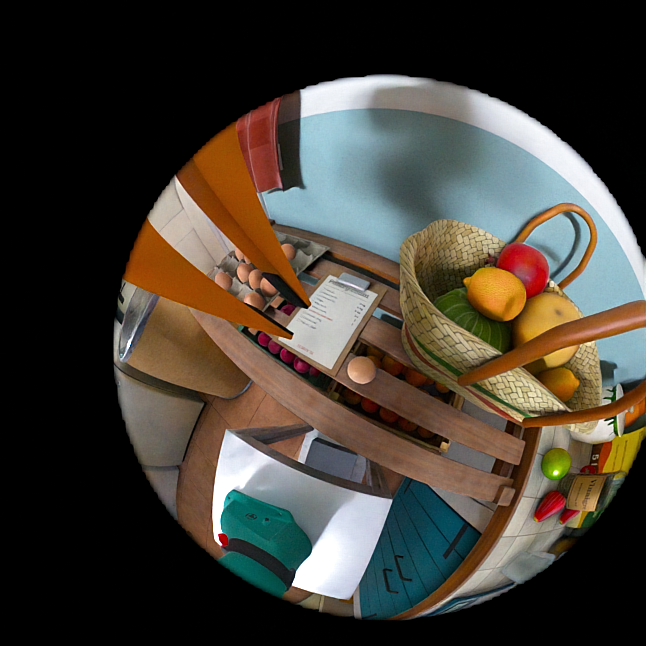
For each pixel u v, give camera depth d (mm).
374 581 291
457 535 279
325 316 315
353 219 347
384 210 298
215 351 637
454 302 216
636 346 124
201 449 711
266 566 70
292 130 145
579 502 112
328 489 247
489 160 132
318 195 310
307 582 120
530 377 111
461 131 108
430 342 165
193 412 703
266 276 69
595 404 122
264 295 292
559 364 142
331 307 324
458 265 253
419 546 347
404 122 122
